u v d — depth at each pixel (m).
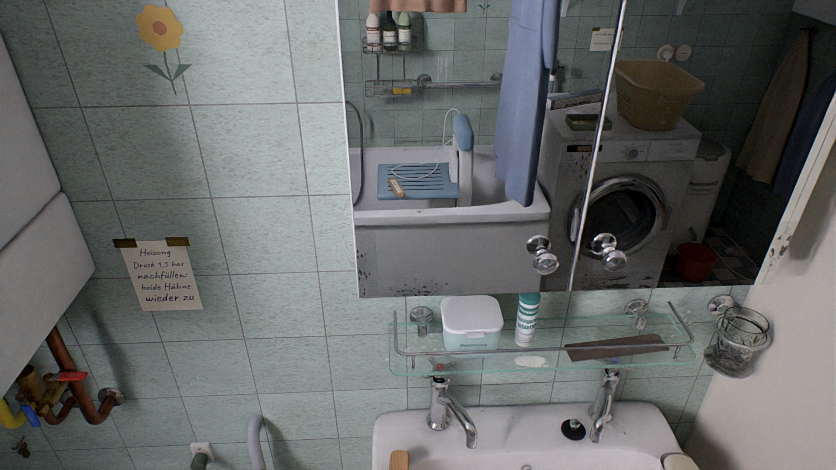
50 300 0.789
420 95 0.618
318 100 0.782
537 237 0.731
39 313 0.764
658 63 0.612
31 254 0.751
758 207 0.723
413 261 0.742
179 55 0.739
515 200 0.698
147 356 1.033
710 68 0.618
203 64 0.747
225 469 1.230
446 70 0.604
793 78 0.629
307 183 0.853
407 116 0.630
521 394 1.144
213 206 0.866
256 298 0.971
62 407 1.056
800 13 0.590
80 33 0.717
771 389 0.963
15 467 1.190
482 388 1.128
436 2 0.565
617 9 0.578
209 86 0.763
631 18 0.584
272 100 0.779
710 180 0.697
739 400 1.054
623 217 0.721
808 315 0.871
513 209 0.706
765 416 0.980
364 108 0.623
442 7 0.568
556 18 0.580
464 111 0.631
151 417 1.125
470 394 1.136
